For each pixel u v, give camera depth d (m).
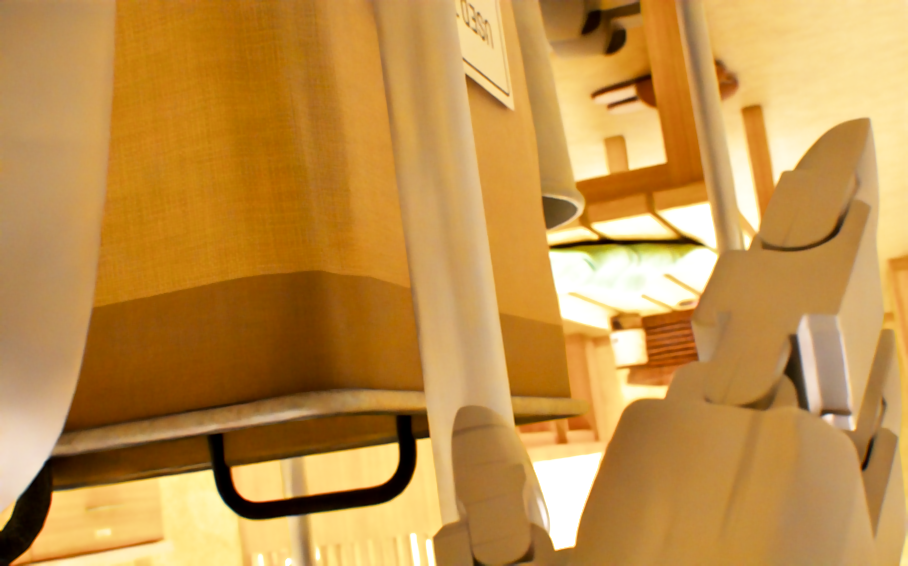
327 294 0.433
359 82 0.489
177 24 0.442
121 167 0.446
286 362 0.424
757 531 0.181
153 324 0.436
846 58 2.549
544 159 1.007
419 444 3.814
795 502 0.186
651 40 1.578
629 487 0.194
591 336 7.718
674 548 0.183
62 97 0.193
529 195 0.697
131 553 3.208
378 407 0.436
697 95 1.177
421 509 3.798
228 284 0.427
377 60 0.514
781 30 2.314
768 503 0.185
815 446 0.195
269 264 0.428
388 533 3.825
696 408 0.202
